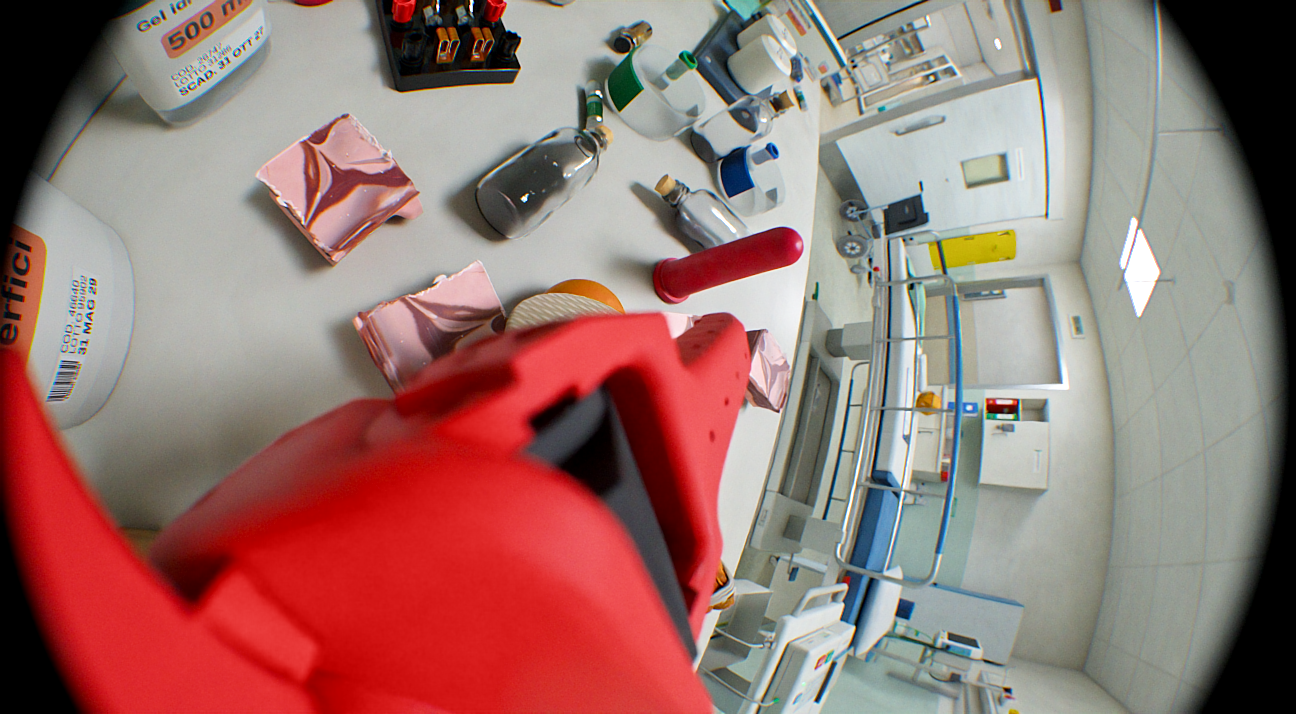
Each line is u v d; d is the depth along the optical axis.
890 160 2.323
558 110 0.188
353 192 0.102
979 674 1.074
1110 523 1.143
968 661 0.931
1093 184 1.149
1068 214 1.578
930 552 2.413
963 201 2.237
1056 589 1.341
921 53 3.610
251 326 0.096
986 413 2.390
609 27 0.210
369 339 0.111
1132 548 0.778
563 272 0.198
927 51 3.539
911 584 0.788
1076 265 1.864
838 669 0.661
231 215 0.082
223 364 0.087
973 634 1.514
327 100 0.101
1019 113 1.220
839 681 1.181
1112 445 1.314
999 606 1.463
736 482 0.305
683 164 0.262
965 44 2.986
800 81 0.438
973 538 2.146
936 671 0.875
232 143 0.073
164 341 0.065
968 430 2.563
